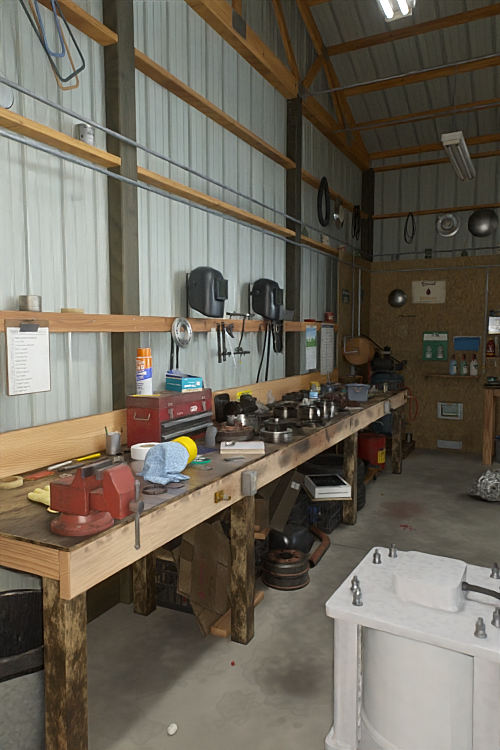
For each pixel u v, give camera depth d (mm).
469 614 1352
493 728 1230
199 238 3812
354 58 5843
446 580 1401
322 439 3496
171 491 2108
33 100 2534
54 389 2693
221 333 4130
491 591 1396
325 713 2239
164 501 1987
